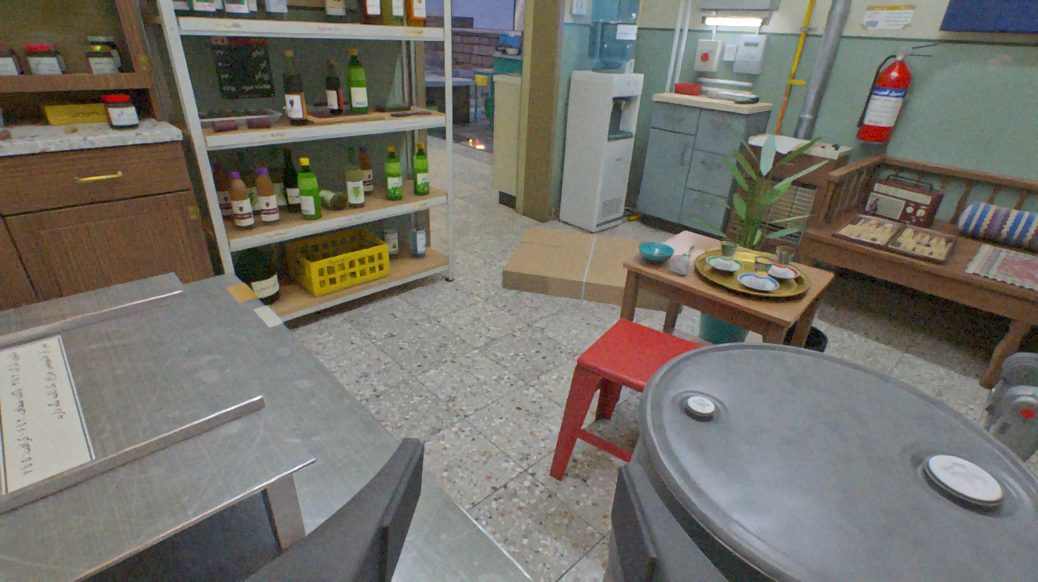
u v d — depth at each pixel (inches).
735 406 27.63
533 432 66.23
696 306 58.50
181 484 10.14
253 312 21.17
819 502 22.13
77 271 58.97
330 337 83.84
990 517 21.97
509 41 248.21
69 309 15.78
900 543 20.49
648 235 132.84
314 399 16.52
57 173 54.78
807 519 21.32
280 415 12.01
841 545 20.29
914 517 21.65
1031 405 51.55
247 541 11.97
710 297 56.03
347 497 13.20
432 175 175.74
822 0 104.37
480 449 63.17
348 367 76.85
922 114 98.07
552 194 135.84
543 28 118.77
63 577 8.39
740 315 55.23
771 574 19.20
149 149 59.50
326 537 3.10
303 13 79.74
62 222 56.55
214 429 11.51
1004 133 90.66
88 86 58.32
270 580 2.73
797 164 105.23
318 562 2.89
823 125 110.59
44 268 56.93
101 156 56.77
